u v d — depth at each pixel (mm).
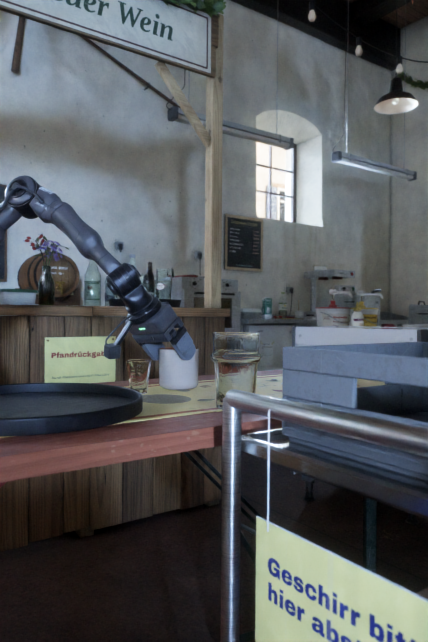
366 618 459
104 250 985
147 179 4855
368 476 494
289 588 538
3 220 1063
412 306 4303
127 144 4741
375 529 953
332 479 526
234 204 5433
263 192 6124
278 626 551
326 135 6231
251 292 5578
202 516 2399
